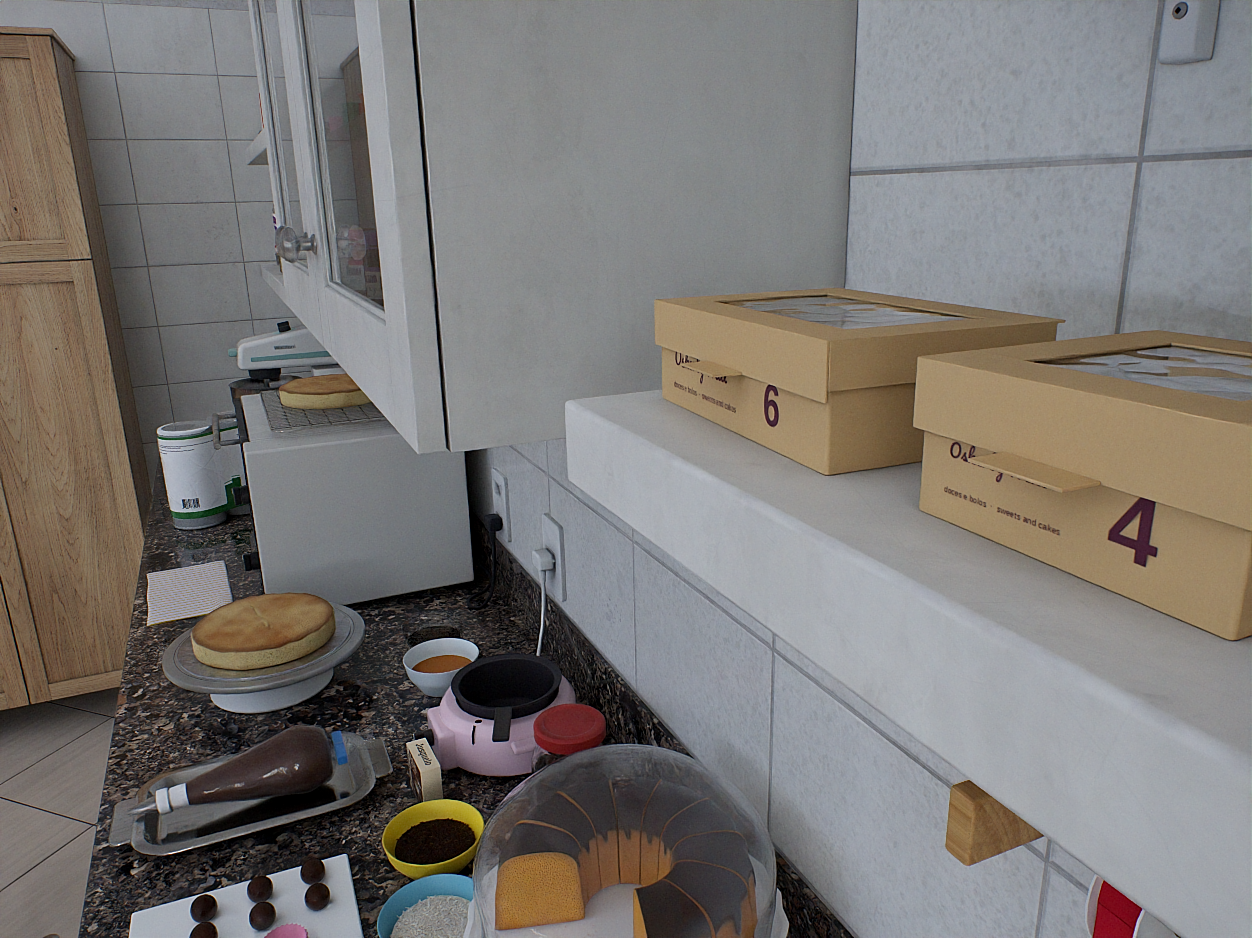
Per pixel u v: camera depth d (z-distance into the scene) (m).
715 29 0.560
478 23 0.503
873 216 0.611
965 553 0.231
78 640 2.830
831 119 0.609
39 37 2.406
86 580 2.796
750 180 0.596
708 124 0.574
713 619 0.911
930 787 0.639
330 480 1.527
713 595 0.903
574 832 0.775
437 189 0.517
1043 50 0.474
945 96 0.539
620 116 0.550
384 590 1.615
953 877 0.630
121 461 2.744
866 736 0.700
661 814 0.792
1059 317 0.487
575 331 0.573
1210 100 0.400
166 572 1.793
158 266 3.073
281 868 0.990
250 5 1.235
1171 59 0.402
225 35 2.983
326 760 1.089
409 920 0.882
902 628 0.219
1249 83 0.384
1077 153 0.464
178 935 0.886
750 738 0.874
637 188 0.566
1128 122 0.436
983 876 0.602
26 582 2.730
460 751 1.128
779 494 0.280
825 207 0.625
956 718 0.206
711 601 0.909
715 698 0.931
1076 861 0.528
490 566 1.705
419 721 1.264
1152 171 0.429
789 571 0.261
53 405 2.641
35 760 2.756
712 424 0.367
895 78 0.574
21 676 2.783
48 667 2.815
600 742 1.003
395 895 0.894
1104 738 0.169
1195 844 0.155
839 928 0.762
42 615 2.771
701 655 0.947
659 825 0.786
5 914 2.155
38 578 2.740
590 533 1.205
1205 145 0.405
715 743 0.946
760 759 0.861
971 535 0.243
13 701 2.791
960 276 0.548
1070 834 0.180
